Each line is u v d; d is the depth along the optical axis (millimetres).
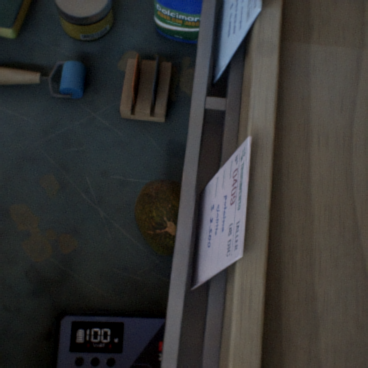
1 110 872
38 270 795
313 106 505
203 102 547
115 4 939
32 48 909
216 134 570
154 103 856
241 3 528
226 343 425
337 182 483
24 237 809
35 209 823
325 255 462
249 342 398
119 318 731
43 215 820
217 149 564
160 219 742
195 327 508
